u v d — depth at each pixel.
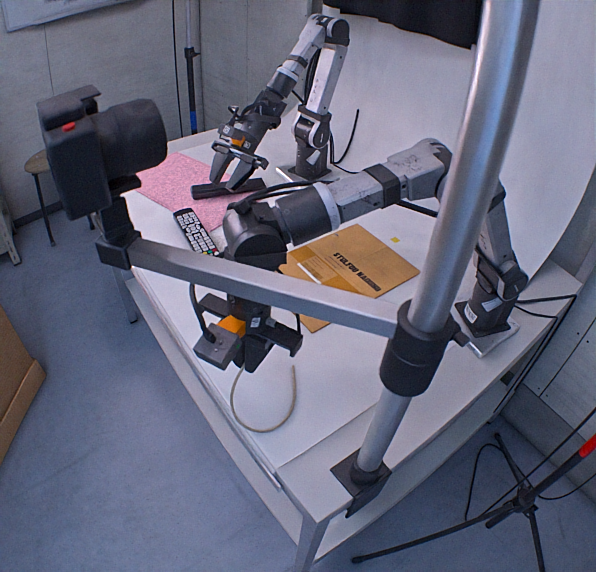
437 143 0.511
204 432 1.336
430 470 1.072
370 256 0.927
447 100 1.038
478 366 0.727
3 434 1.144
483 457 1.298
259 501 1.176
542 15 0.694
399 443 0.614
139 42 1.944
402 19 0.906
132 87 2.094
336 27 0.865
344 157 1.241
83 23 1.664
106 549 0.991
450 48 0.949
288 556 1.051
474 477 1.238
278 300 0.368
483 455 1.304
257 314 0.517
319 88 1.002
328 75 0.974
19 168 1.915
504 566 0.997
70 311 1.677
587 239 0.921
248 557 1.040
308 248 0.936
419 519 1.143
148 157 0.324
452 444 1.131
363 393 0.677
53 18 1.485
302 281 0.371
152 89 2.180
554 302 0.860
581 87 0.709
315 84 1.009
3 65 1.508
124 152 0.308
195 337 0.743
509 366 0.754
